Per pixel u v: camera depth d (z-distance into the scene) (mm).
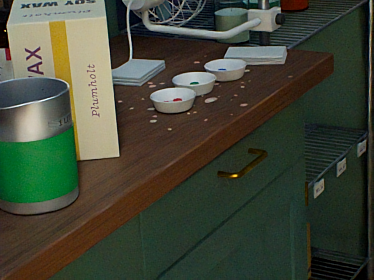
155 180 1312
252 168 1609
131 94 1643
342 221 2707
